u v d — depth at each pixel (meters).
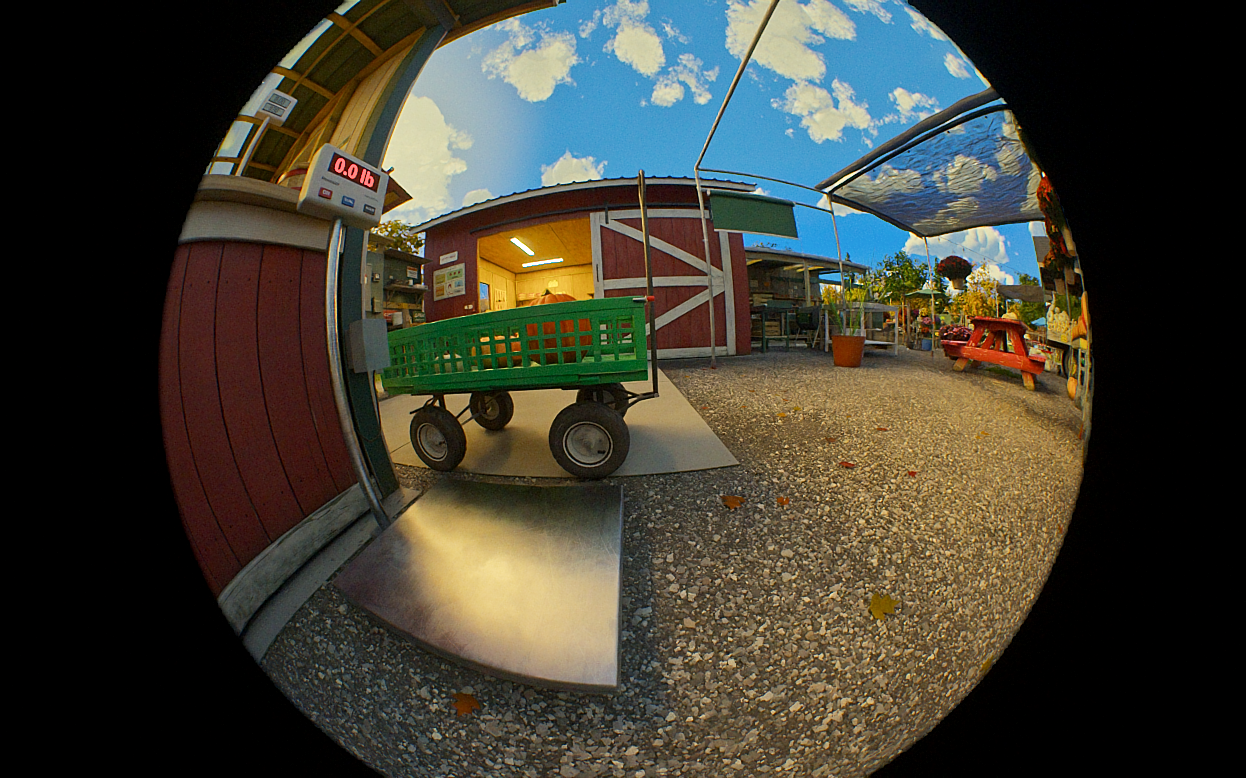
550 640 0.210
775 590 0.314
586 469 0.754
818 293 7.529
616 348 0.665
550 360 0.831
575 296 7.655
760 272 7.461
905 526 0.307
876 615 0.164
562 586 0.306
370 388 0.568
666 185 3.582
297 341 0.292
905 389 1.236
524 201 3.349
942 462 0.426
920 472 0.446
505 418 1.197
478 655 0.163
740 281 3.577
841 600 0.235
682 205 3.333
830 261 5.023
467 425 1.303
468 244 3.458
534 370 0.673
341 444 0.426
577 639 0.215
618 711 0.143
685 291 3.577
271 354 0.208
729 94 1.113
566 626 0.235
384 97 0.284
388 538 0.326
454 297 3.615
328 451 0.374
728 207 2.390
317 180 0.151
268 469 0.163
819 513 0.471
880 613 0.161
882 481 0.495
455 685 0.133
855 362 2.198
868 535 0.346
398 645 0.156
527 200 3.347
